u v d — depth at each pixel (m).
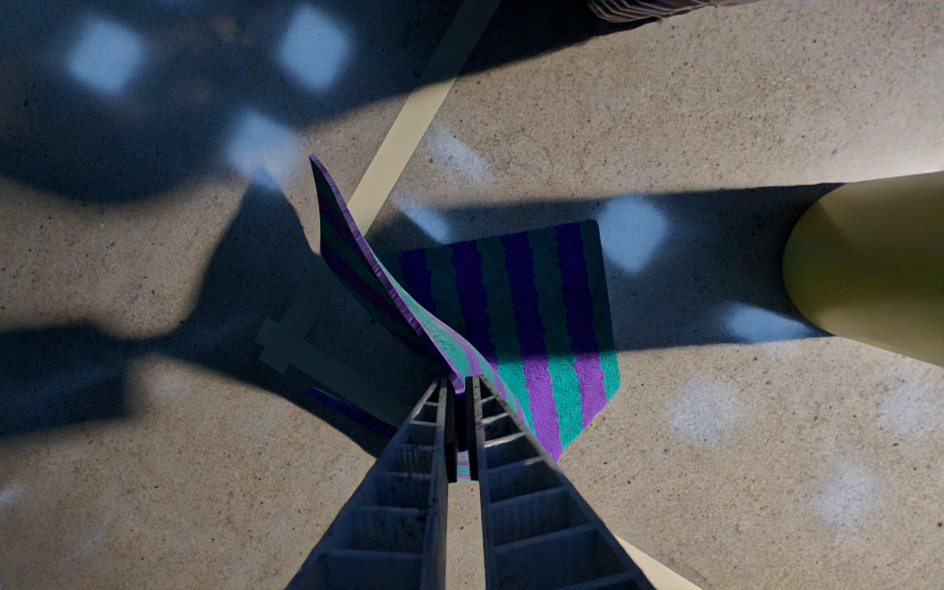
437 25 0.237
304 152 0.247
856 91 0.234
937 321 0.160
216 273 0.258
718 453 0.261
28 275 0.262
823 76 0.234
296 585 0.064
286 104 0.245
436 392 0.126
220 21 0.240
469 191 0.247
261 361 0.263
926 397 0.253
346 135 0.246
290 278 0.257
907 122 0.235
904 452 0.257
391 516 0.078
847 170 0.239
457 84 0.240
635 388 0.258
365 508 0.079
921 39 0.230
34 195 0.256
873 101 0.234
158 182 0.252
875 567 0.266
